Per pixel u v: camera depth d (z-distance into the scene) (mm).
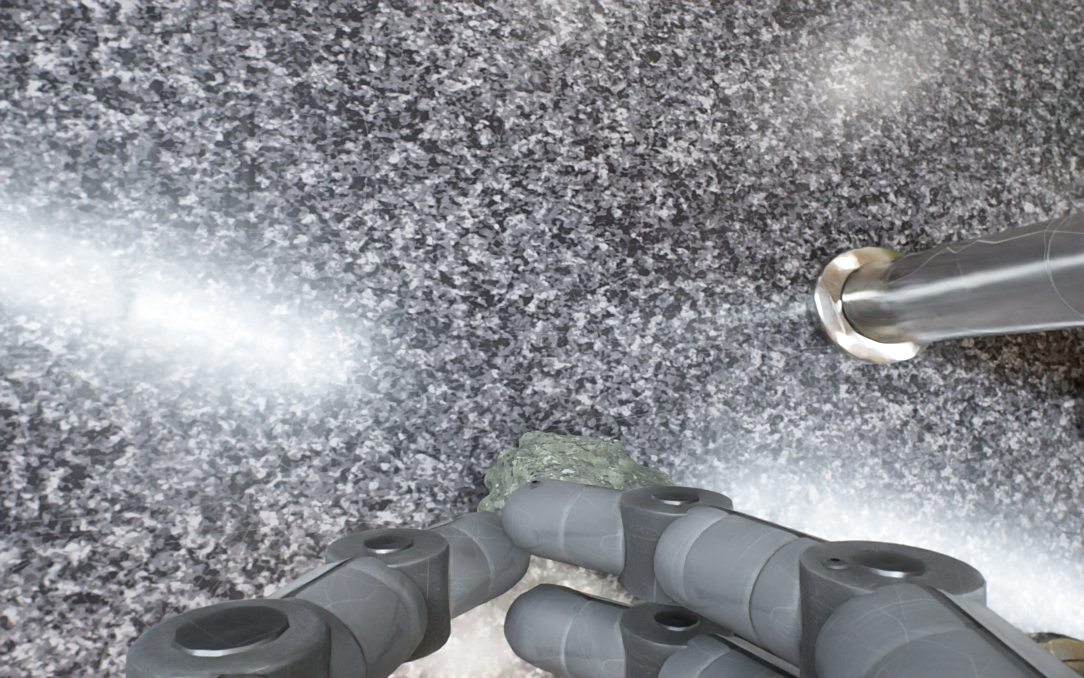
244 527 161
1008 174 238
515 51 196
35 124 161
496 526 128
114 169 164
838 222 216
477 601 119
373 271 177
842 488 203
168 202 167
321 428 168
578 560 111
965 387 220
